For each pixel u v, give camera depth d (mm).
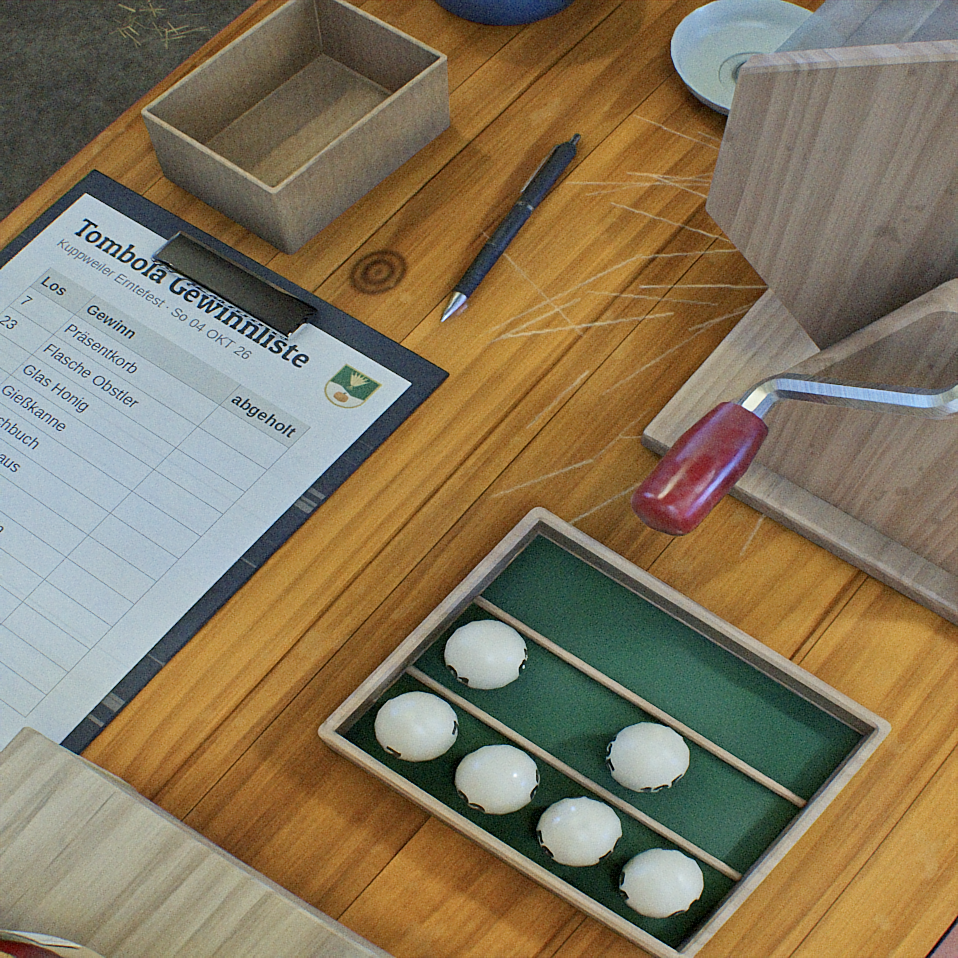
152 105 744
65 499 735
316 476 739
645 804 676
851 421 630
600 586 715
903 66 459
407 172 808
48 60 1769
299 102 823
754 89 518
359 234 794
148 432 748
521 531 704
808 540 731
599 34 844
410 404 754
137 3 1801
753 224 601
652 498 565
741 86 521
